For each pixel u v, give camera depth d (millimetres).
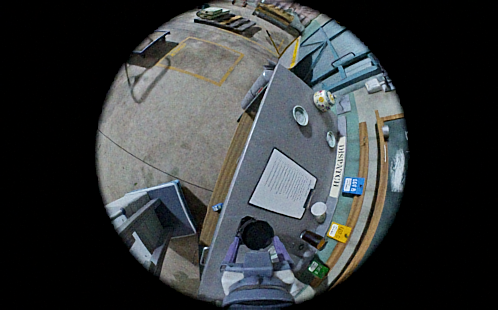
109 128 568
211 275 264
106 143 546
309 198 456
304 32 2068
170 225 720
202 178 1091
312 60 1157
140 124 814
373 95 382
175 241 864
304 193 455
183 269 797
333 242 382
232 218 331
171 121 981
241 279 65
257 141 382
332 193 532
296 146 453
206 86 1144
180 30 897
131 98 723
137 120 793
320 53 955
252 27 1524
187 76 1044
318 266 321
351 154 518
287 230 417
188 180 1031
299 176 445
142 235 358
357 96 522
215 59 1190
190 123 1068
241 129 986
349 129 570
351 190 408
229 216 328
